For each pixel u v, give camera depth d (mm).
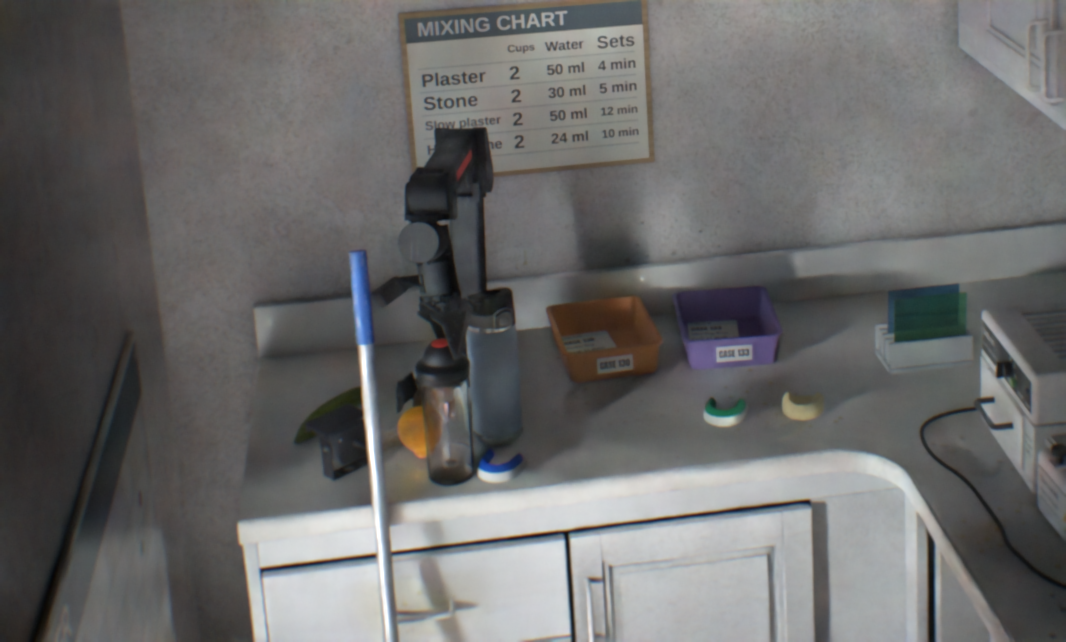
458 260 3017
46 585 991
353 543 2773
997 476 2738
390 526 2777
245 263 3233
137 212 1436
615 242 3345
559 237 3324
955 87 3385
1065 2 2750
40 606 972
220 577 3378
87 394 1159
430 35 3179
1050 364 2656
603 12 3223
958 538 2570
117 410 1233
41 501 997
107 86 1342
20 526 942
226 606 3395
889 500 2918
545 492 2764
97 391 1195
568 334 3294
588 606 2809
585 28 3225
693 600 2879
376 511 2699
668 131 3308
